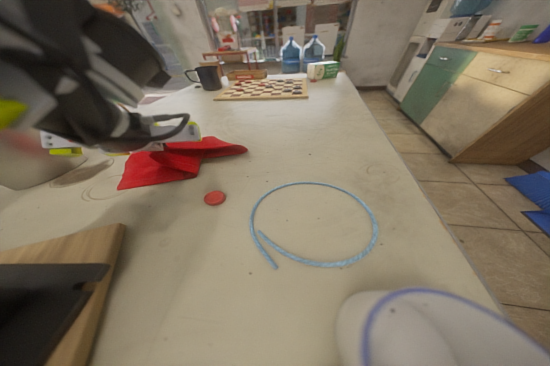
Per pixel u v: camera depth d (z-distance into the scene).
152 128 0.215
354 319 0.110
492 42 1.266
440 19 1.626
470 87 1.164
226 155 0.353
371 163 0.307
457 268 0.170
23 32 0.070
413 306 0.145
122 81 0.130
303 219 0.225
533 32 1.202
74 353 0.130
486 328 0.098
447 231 0.200
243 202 0.254
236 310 0.155
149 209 0.254
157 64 0.152
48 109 0.103
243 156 0.349
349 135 0.390
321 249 0.193
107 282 0.175
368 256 0.184
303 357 0.130
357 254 0.186
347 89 0.673
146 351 0.138
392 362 0.124
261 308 0.155
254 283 0.171
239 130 0.444
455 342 0.122
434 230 0.202
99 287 0.166
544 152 1.086
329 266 0.176
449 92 1.333
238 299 0.161
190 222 0.232
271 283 0.170
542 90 0.808
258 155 0.348
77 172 0.339
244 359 0.131
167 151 0.307
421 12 1.992
